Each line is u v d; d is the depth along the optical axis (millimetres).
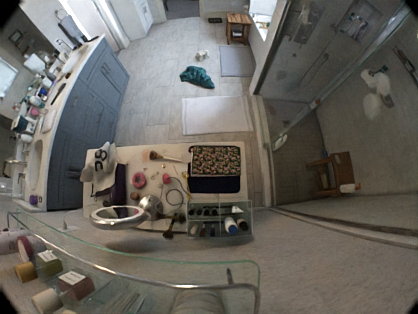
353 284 118
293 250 354
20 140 489
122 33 1710
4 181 320
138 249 394
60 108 637
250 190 1399
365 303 63
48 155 566
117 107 1451
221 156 681
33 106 581
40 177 519
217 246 469
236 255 384
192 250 432
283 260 307
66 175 747
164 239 529
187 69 1700
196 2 2493
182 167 682
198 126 1543
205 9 1958
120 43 1811
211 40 1932
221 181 665
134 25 1670
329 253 268
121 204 582
